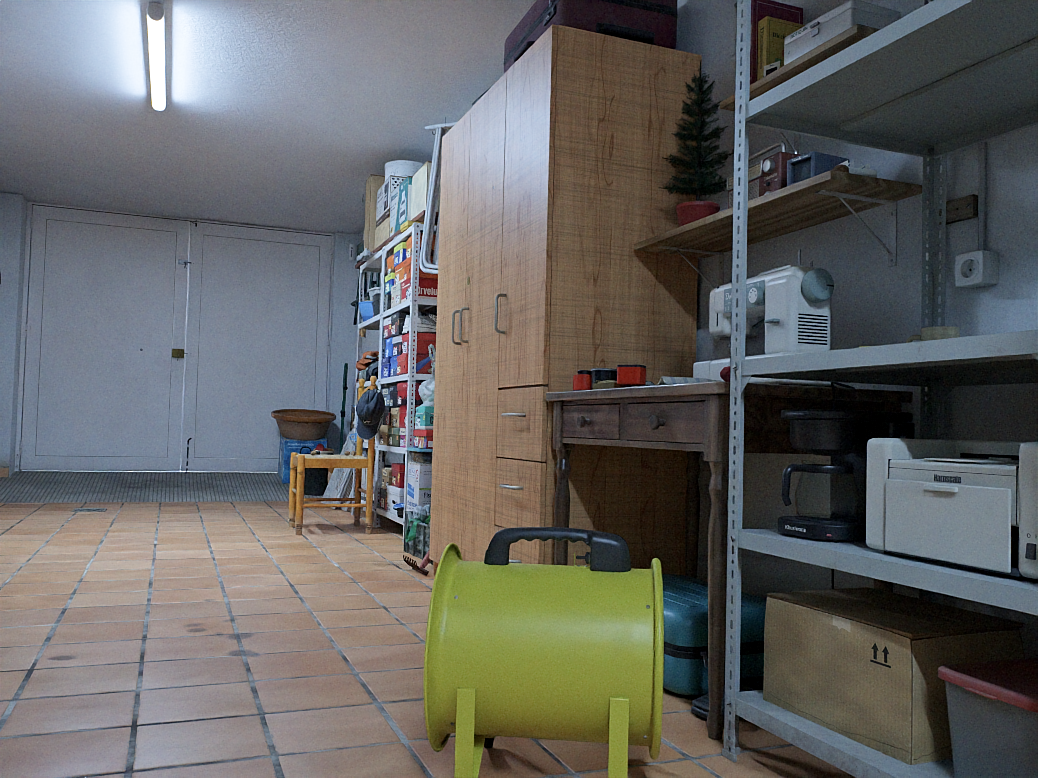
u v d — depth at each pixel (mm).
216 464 8069
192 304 8027
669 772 1673
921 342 1343
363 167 6308
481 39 4166
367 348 7920
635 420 2205
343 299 8450
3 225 7264
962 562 1300
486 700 1502
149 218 7912
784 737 1600
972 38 1471
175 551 4285
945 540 1330
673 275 2881
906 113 1819
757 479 2609
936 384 1980
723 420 1869
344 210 7596
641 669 1465
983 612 1873
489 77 4621
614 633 1487
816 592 1764
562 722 1504
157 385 7911
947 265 1996
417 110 5138
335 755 1714
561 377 2722
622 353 2803
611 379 2513
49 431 7582
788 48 2259
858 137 1932
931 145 2011
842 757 1463
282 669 2297
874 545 1477
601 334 2777
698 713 1991
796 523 1657
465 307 3400
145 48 4375
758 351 2629
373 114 5222
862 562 1438
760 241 2633
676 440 2023
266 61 4491
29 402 7521
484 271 3254
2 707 1942
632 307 2821
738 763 1729
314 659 2403
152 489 7191
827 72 1565
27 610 2909
